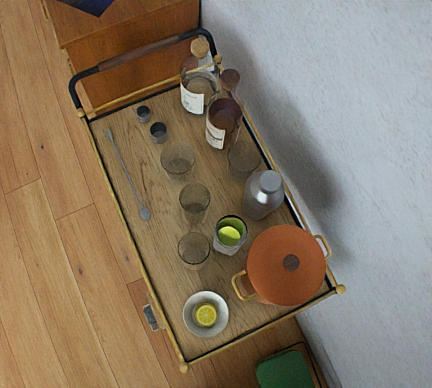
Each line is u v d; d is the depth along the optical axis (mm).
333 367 1440
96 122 1031
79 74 950
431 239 600
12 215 1714
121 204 968
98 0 1108
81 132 1845
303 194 1065
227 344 875
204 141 1025
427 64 463
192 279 921
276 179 779
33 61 1960
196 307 886
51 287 1628
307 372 1377
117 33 1139
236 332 888
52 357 1541
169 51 1340
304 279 742
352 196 808
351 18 569
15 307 1594
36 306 1601
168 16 1170
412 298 720
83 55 1157
